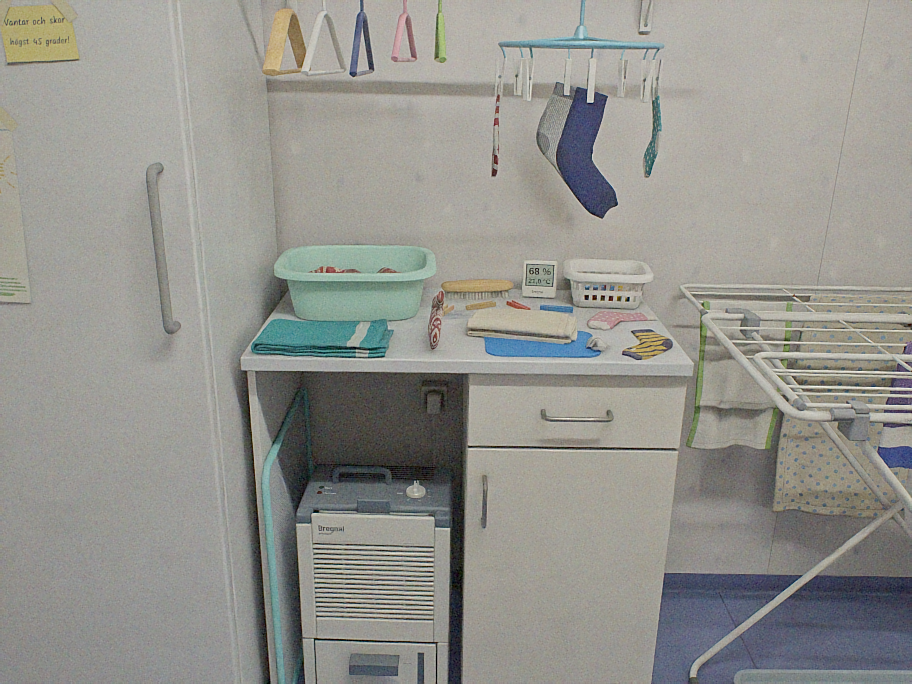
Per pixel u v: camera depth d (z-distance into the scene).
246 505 1.633
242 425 1.591
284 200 1.871
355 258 1.862
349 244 1.907
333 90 1.789
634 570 1.657
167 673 1.573
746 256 1.923
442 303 1.521
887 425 1.575
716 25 1.748
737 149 1.838
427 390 1.987
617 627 1.706
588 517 1.614
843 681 1.921
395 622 1.763
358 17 1.431
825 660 1.998
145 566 1.489
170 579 1.499
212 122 1.368
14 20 1.170
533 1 1.729
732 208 1.883
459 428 2.074
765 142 1.833
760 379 1.343
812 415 1.213
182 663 1.565
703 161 1.846
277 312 1.731
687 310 1.968
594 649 1.725
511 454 1.565
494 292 1.864
